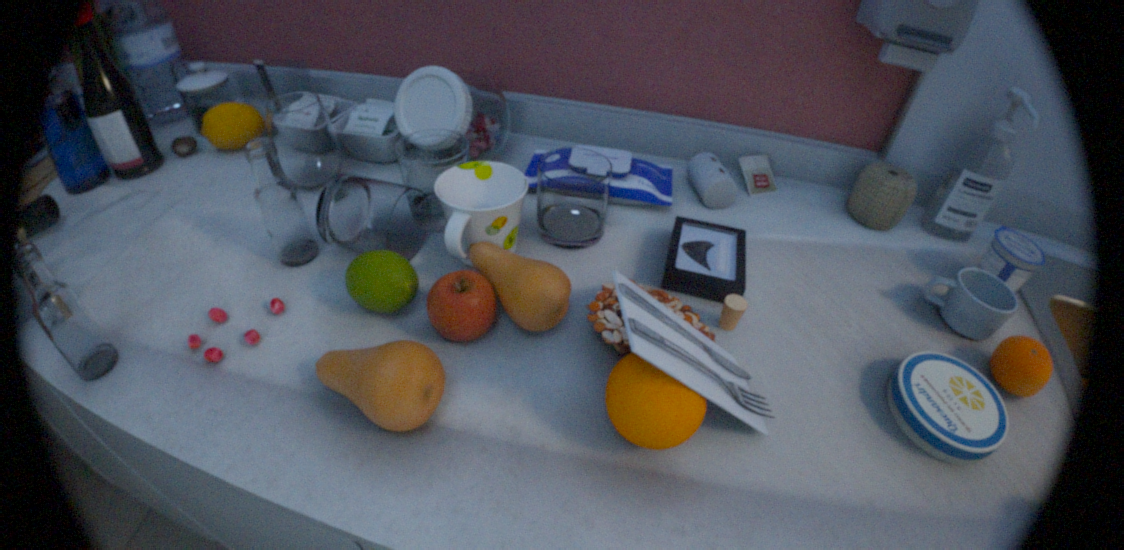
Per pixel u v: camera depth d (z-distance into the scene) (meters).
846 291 0.509
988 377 0.421
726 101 0.654
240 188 0.618
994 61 0.501
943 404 0.370
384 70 0.761
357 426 0.367
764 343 0.449
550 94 0.716
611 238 0.564
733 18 0.582
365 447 0.354
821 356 0.439
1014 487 0.331
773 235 0.582
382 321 0.451
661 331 0.343
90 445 0.682
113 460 0.668
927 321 0.478
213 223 0.557
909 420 0.369
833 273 0.532
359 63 0.763
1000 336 0.463
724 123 0.675
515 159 0.699
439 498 0.328
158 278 0.480
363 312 0.459
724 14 0.582
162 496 0.703
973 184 0.535
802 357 0.437
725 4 0.574
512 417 0.380
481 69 0.718
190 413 0.363
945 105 0.556
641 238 0.566
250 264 0.504
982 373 0.425
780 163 0.672
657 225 0.587
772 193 0.657
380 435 0.363
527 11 0.645
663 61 0.642
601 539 0.312
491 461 0.351
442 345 0.432
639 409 0.323
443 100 0.566
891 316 0.482
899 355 0.441
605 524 0.320
